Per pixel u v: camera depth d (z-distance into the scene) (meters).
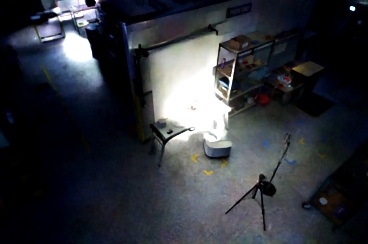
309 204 3.593
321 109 5.448
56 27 8.921
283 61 5.987
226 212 3.623
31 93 5.913
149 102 4.138
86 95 5.847
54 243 3.354
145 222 3.565
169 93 3.987
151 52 3.315
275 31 5.055
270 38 4.402
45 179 4.111
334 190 3.581
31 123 5.128
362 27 7.271
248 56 4.966
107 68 6.768
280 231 3.467
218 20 3.957
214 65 4.559
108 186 4.008
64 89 6.032
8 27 8.822
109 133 4.905
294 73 5.697
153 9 4.457
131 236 3.419
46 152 4.545
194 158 4.433
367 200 2.889
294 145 4.663
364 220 3.585
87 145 4.669
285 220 3.584
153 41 3.472
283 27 5.138
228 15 3.968
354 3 7.296
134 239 3.390
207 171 4.223
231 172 4.207
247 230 3.478
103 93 5.905
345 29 7.369
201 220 3.586
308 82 5.698
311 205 3.568
